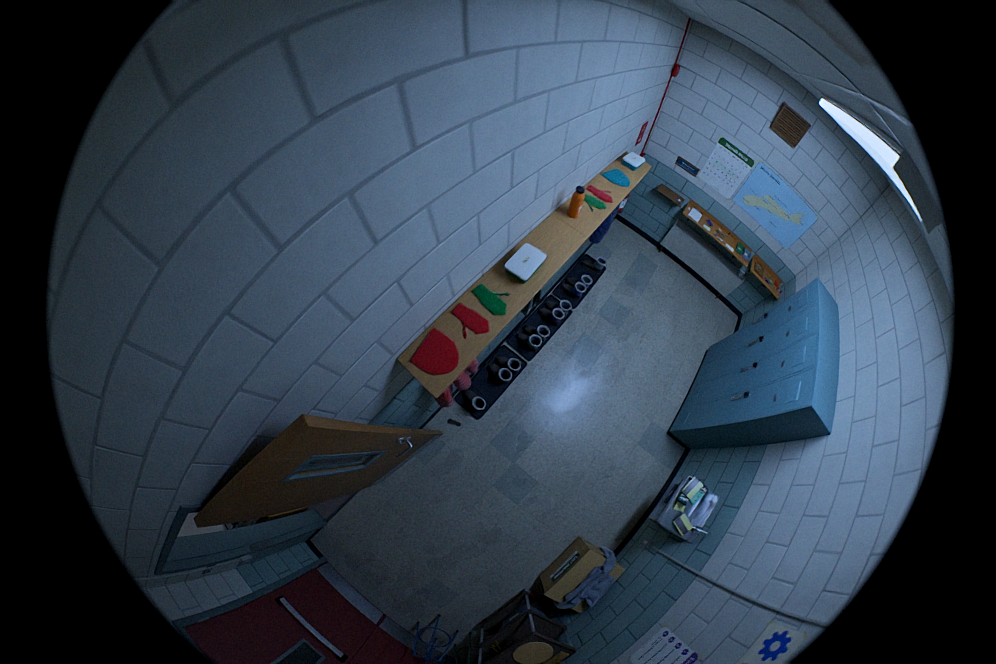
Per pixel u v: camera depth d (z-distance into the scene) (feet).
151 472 0.774
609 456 7.893
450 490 7.465
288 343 2.078
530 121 2.792
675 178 8.362
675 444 7.914
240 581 2.293
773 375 4.380
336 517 6.722
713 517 4.200
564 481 7.599
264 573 3.236
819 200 4.111
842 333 3.141
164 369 0.935
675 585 3.289
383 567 6.065
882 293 1.844
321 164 1.407
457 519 7.051
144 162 0.361
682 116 6.324
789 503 2.391
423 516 7.041
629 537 6.454
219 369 1.459
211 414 1.493
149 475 0.741
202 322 1.176
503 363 8.903
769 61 2.597
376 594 5.490
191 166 0.654
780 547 1.813
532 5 1.410
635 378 8.987
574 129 3.669
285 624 2.123
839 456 1.814
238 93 0.636
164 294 0.814
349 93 1.186
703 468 6.110
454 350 4.095
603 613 4.018
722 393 6.264
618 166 6.145
